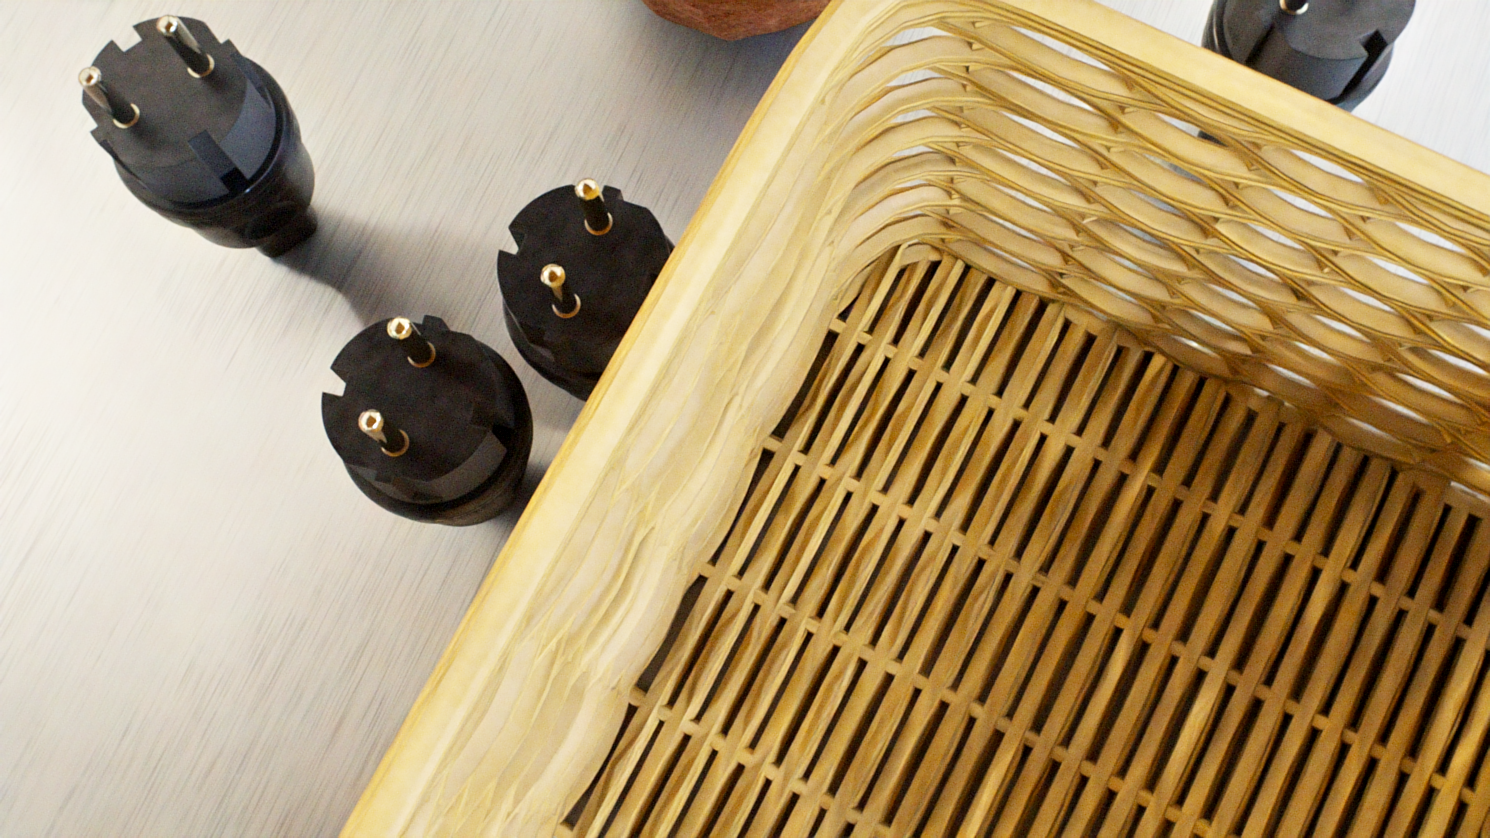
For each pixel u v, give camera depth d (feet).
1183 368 1.232
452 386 1.013
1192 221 1.066
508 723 0.909
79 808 1.204
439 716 0.826
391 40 1.367
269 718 1.216
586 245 1.035
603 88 1.348
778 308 1.086
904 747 1.176
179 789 1.205
